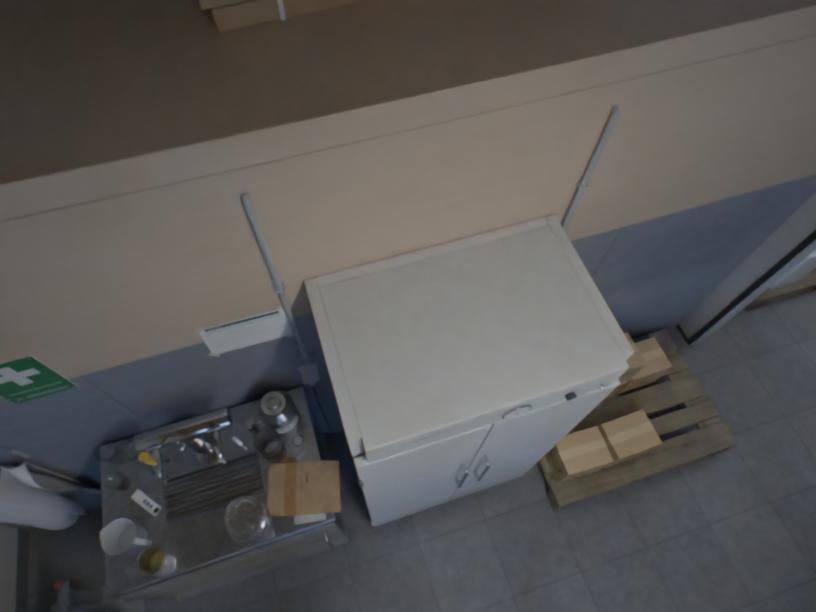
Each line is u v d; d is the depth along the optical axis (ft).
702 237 8.172
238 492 7.279
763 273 9.433
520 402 5.128
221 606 9.422
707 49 4.679
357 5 4.635
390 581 9.616
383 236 5.539
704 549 9.908
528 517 10.142
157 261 4.787
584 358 5.334
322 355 7.541
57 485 7.874
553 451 9.720
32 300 4.721
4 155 3.780
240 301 5.740
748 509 10.247
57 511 8.411
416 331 5.465
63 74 4.185
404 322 5.514
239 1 4.286
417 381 5.207
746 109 5.639
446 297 5.659
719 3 4.664
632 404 10.726
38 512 8.335
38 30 4.434
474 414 5.053
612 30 4.488
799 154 6.860
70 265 4.498
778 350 11.829
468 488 9.261
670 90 4.989
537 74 4.301
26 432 6.752
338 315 5.549
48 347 5.379
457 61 4.296
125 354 5.927
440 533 9.998
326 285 5.732
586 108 4.833
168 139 3.868
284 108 4.029
